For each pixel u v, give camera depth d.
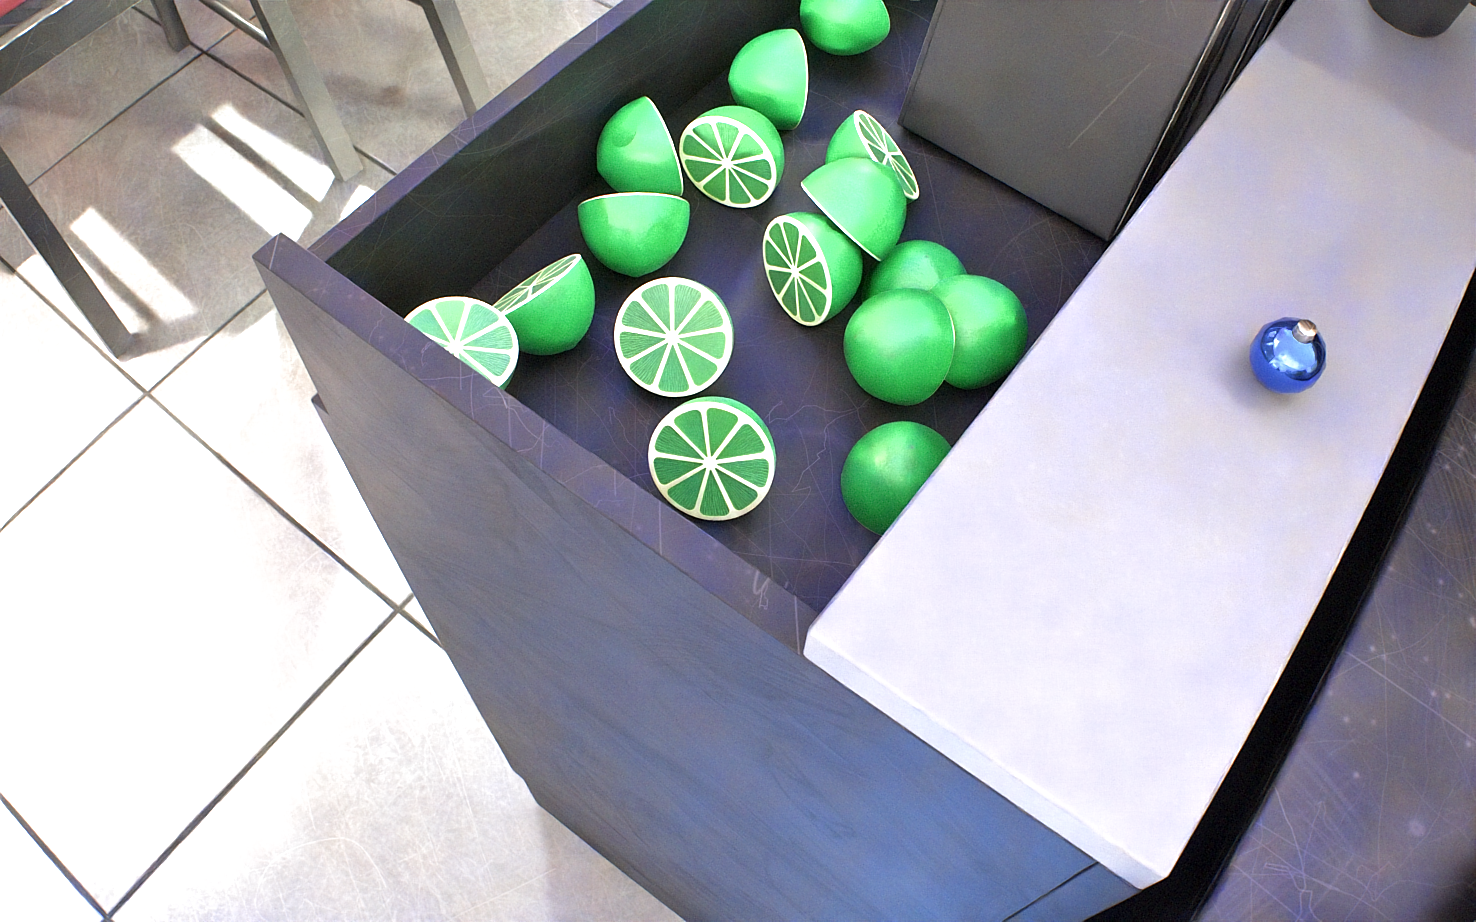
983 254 0.580
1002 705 0.337
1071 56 0.537
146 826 1.166
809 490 0.511
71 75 1.720
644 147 0.547
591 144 0.571
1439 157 0.459
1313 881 0.312
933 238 0.583
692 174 0.583
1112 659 0.344
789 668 0.380
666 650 0.457
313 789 1.197
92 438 1.394
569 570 0.462
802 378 0.540
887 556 0.359
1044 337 0.401
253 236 1.558
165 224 1.567
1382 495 0.429
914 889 0.489
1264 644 0.348
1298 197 0.441
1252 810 0.329
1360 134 0.462
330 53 1.743
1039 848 0.357
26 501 1.348
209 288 1.513
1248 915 0.307
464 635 0.728
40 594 1.289
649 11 0.544
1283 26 0.494
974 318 0.506
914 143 0.616
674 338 0.511
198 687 1.245
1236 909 0.308
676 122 0.617
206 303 1.501
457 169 0.495
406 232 0.491
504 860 1.171
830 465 0.518
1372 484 0.377
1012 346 0.511
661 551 0.381
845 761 0.416
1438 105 0.475
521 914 1.145
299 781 1.200
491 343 0.494
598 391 0.532
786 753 0.457
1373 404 0.394
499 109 0.502
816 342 0.550
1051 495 0.371
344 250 0.464
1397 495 0.403
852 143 0.553
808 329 0.553
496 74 1.723
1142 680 0.341
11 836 1.148
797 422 0.528
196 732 1.220
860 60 0.646
